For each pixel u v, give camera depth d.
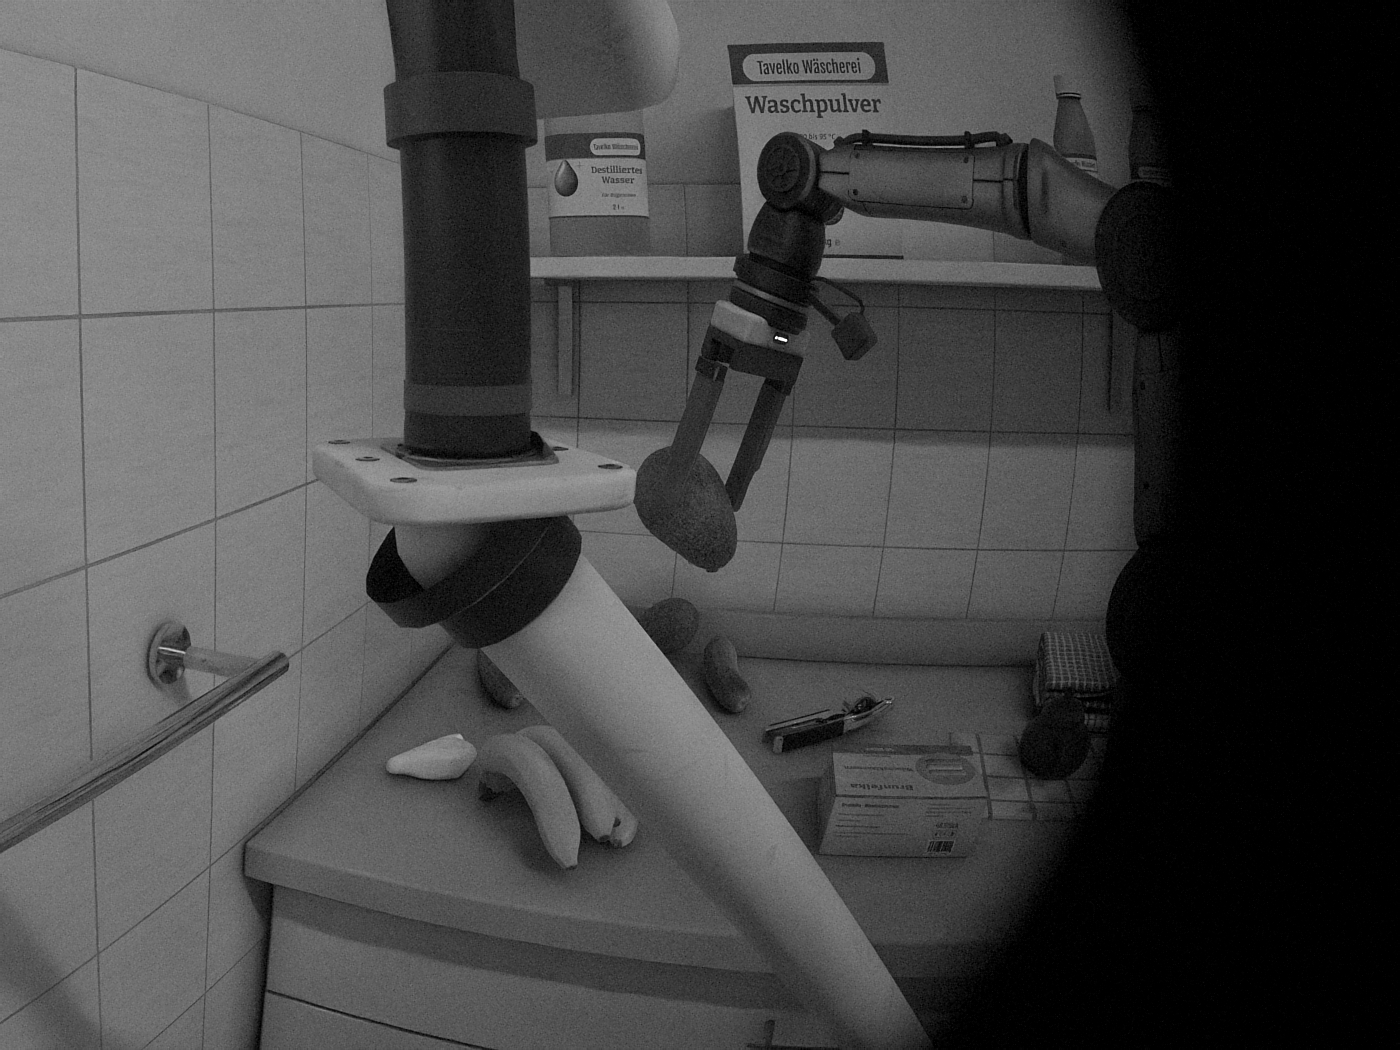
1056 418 0.738
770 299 0.539
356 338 0.904
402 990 0.711
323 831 0.769
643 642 0.194
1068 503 0.723
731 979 0.527
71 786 0.445
